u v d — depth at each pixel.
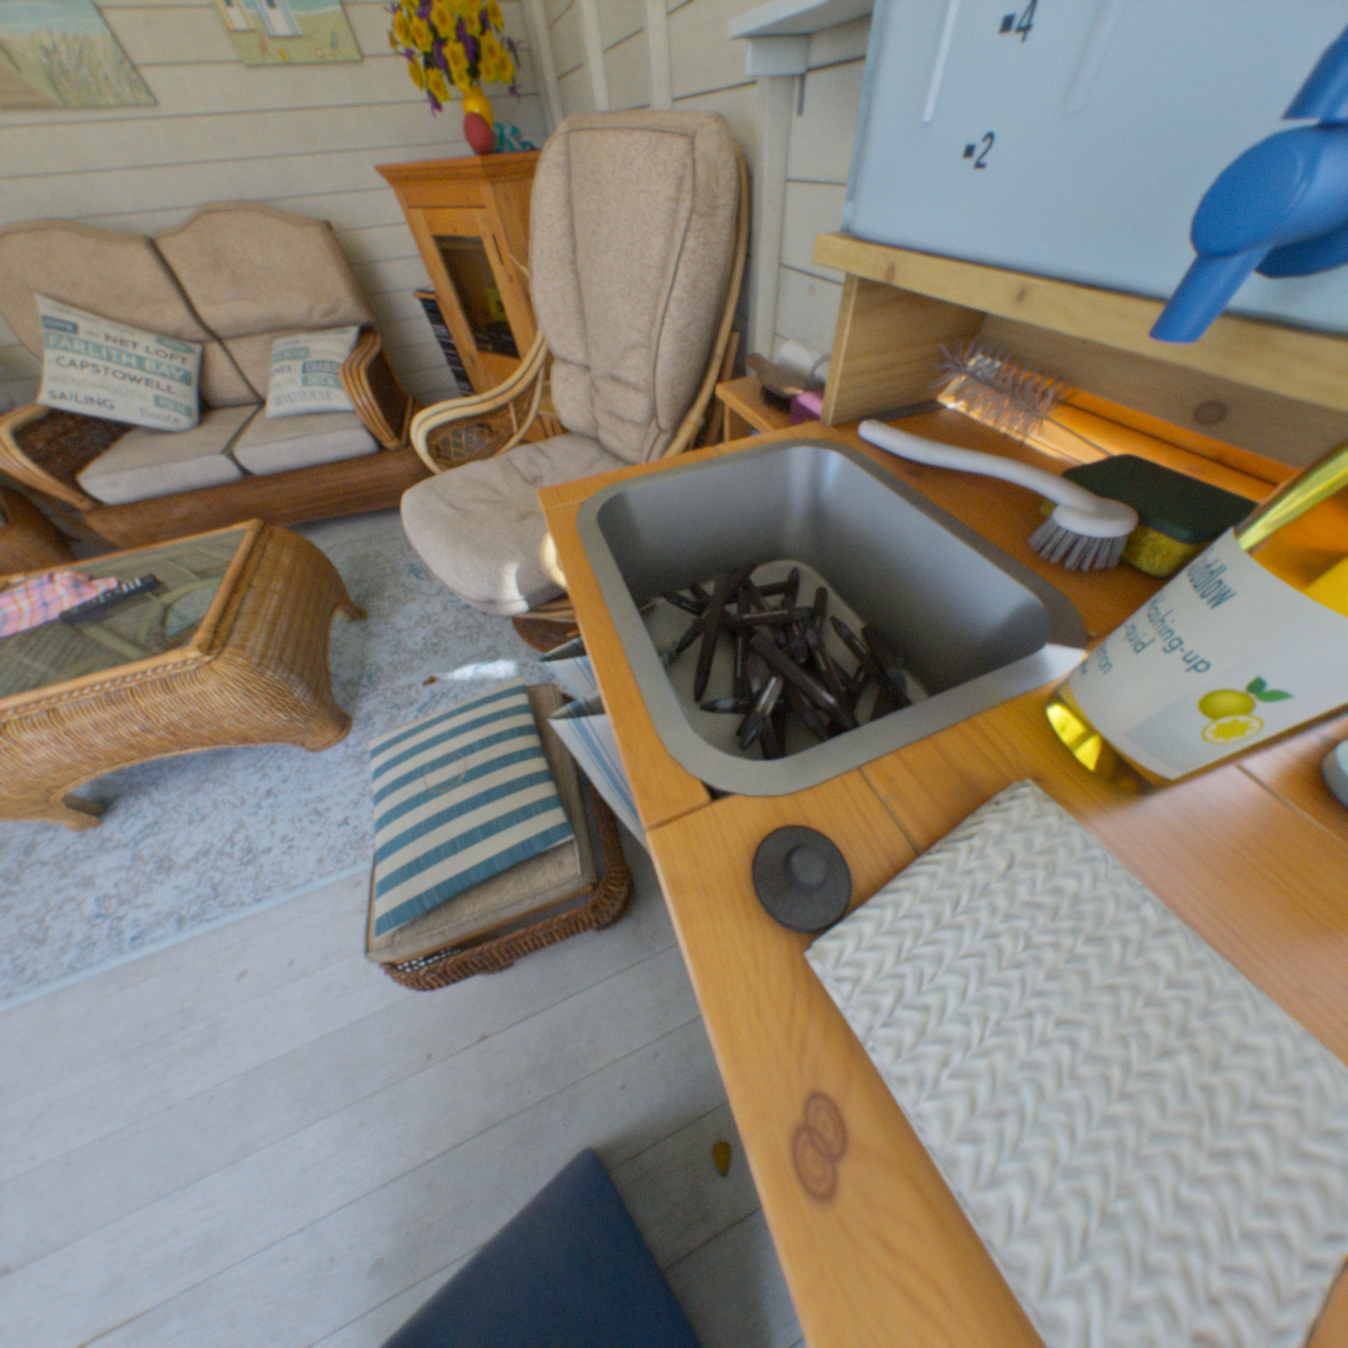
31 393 1.898
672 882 0.175
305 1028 0.841
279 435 1.619
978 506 0.328
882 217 0.268
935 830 0.182
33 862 1.071
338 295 1.727
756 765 0.203
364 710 1.312
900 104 0.236
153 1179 0.725
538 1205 0.500
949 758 0.202
